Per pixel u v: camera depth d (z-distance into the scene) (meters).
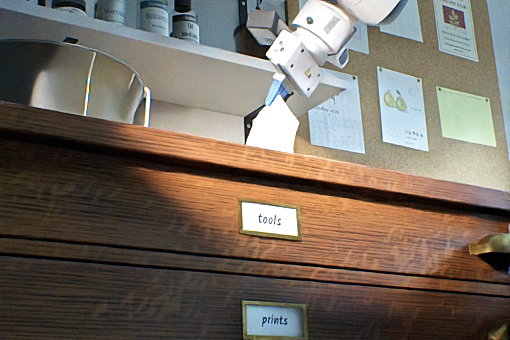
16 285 0.766
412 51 2.297
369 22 1.333
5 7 1.439
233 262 0.897
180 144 0.886
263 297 0.905
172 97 1.817
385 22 1.331
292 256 0.941
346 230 0.994
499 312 1.094
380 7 1.305
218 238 0.896
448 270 1.065
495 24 2.553
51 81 1.210
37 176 0.806
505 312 1.100
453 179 2.243
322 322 0.938
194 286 0.864
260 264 0.915
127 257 0.833
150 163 0.877
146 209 0.859
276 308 0.910
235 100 1.848
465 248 1.093
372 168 1.025
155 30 1.673
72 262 0.801
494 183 2.327
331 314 0.948
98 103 1.248
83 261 0.814
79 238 0.812
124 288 0.822
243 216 0.920
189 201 0.889
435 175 2.210
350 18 1.384
